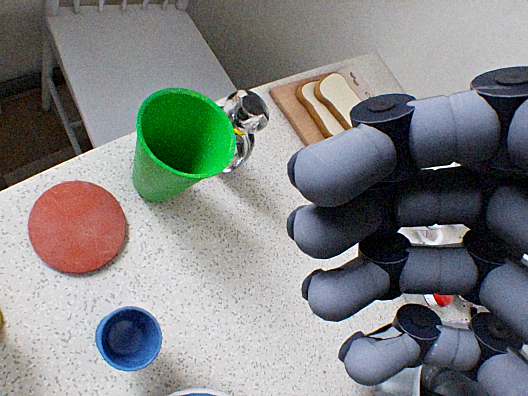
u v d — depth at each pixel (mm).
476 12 579
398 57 736
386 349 69
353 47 798
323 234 68
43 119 979
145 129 270
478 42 604
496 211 61
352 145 57
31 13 738
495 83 52
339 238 69
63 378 228
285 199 420
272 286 365
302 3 821
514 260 64
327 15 796
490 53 599
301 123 472
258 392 312
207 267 332
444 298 445
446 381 452
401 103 60
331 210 70
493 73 55
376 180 61
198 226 342
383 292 77
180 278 312
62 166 284
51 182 274
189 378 282
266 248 379
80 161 295
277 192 417
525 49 555
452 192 66
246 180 397
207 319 312
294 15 856
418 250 75
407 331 73
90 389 236
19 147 910
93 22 687
